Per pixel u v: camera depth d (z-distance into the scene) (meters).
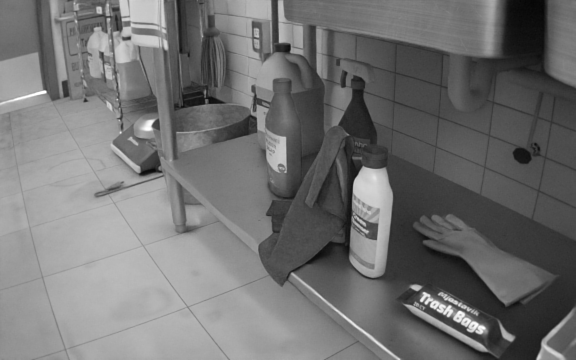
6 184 1.651
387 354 0.614
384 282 0.757
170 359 0.890
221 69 1.900
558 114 0.834
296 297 1.072
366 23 0.535
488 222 0.909
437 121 1.131
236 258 1.221
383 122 1.297
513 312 0.657
